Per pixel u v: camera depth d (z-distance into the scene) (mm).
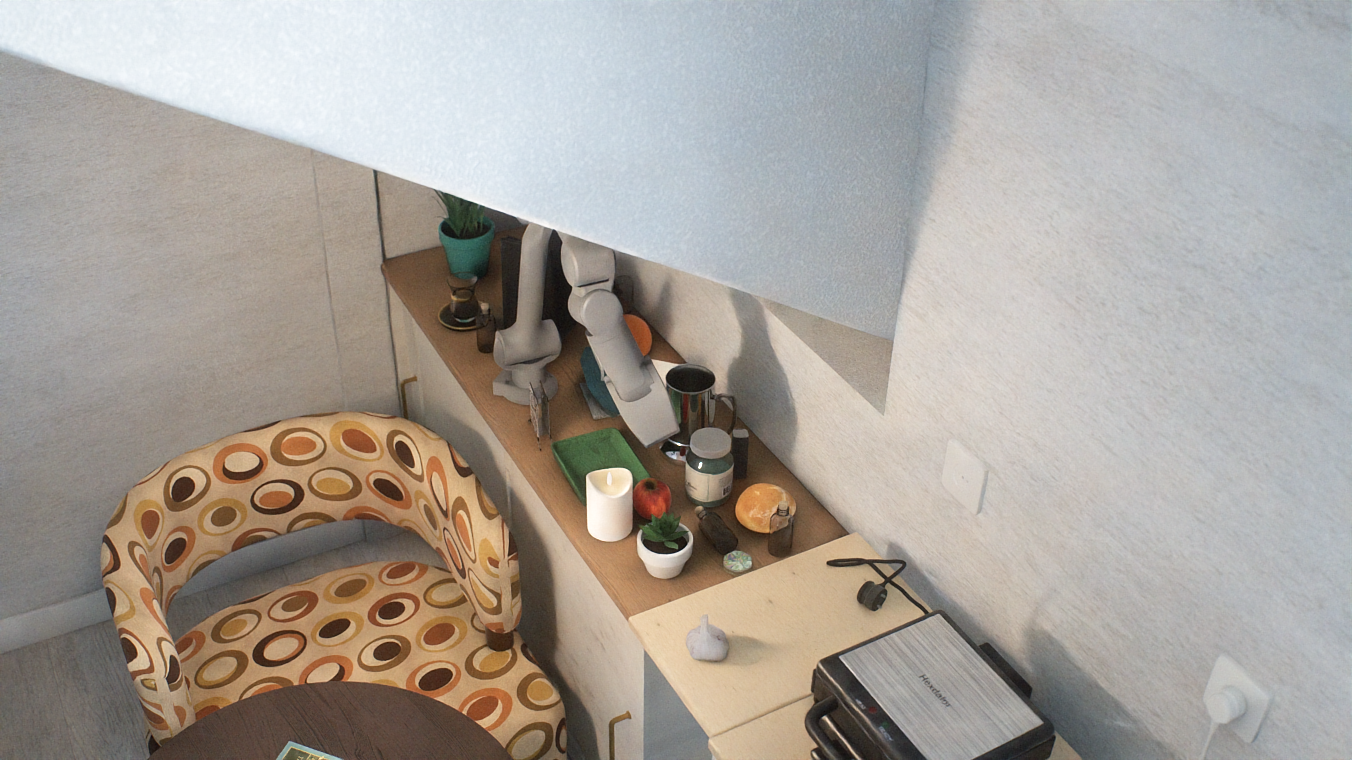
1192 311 1494
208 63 1326
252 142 2718
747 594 2049
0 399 2718
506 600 2430
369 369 3111
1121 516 1690
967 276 1847
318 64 1386
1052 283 1695
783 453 2457
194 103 1342
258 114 1381
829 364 2239
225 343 2923
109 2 1245
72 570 3015
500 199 1583
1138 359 1592
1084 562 1779
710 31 1604
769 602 2036
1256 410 1445
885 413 2122
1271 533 1469
